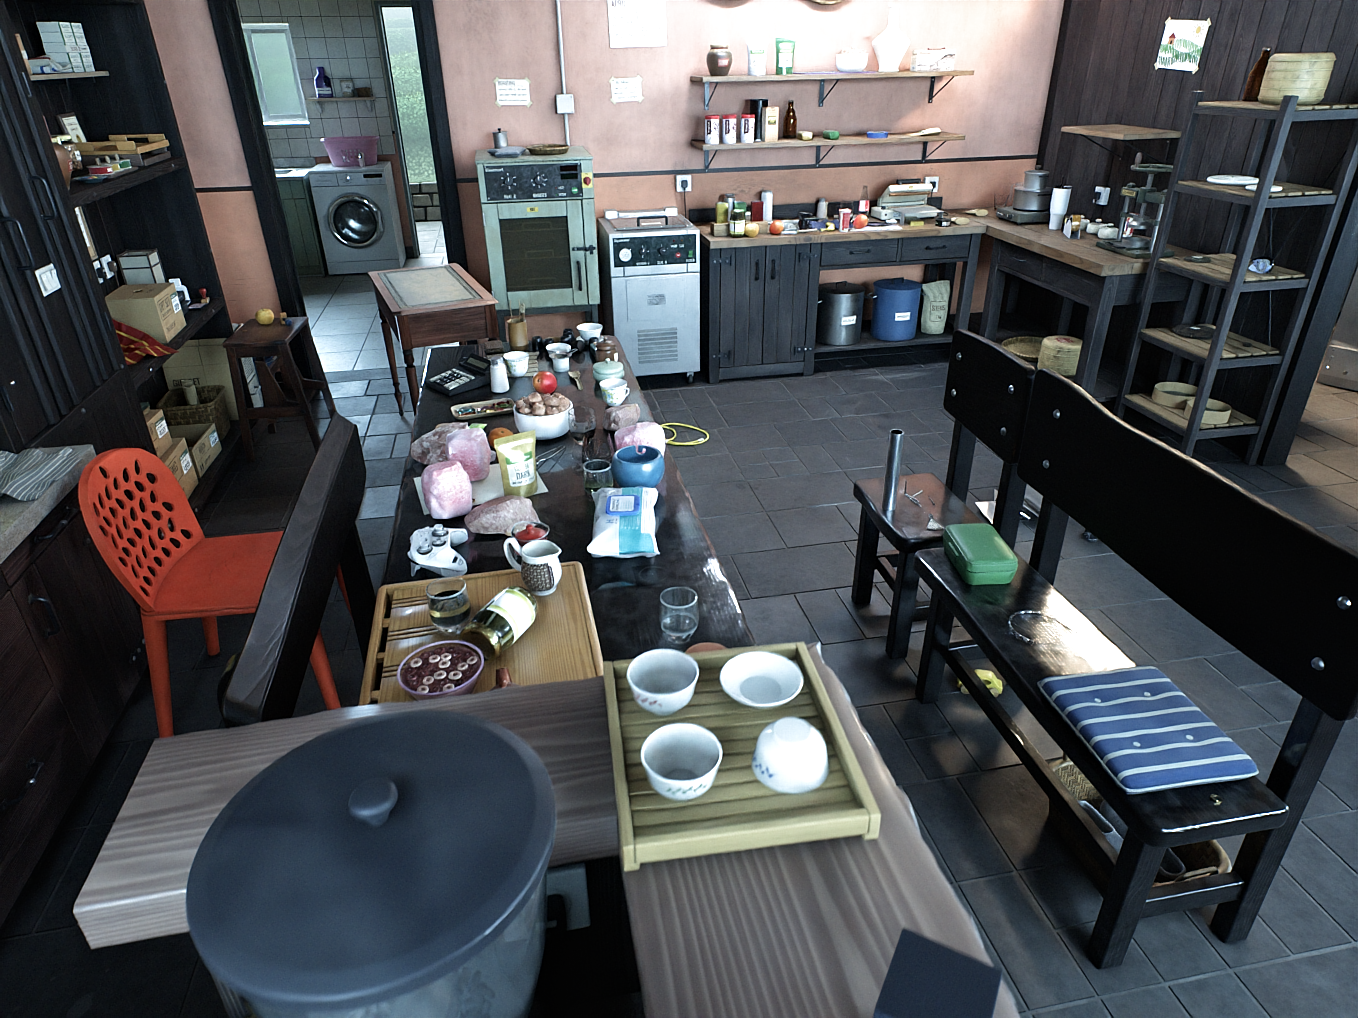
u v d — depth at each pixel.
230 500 3.695
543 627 1.495
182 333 3.509
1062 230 4.586
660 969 0.555
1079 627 2.060
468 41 4.349
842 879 0.612
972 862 2.008
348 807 0.481
